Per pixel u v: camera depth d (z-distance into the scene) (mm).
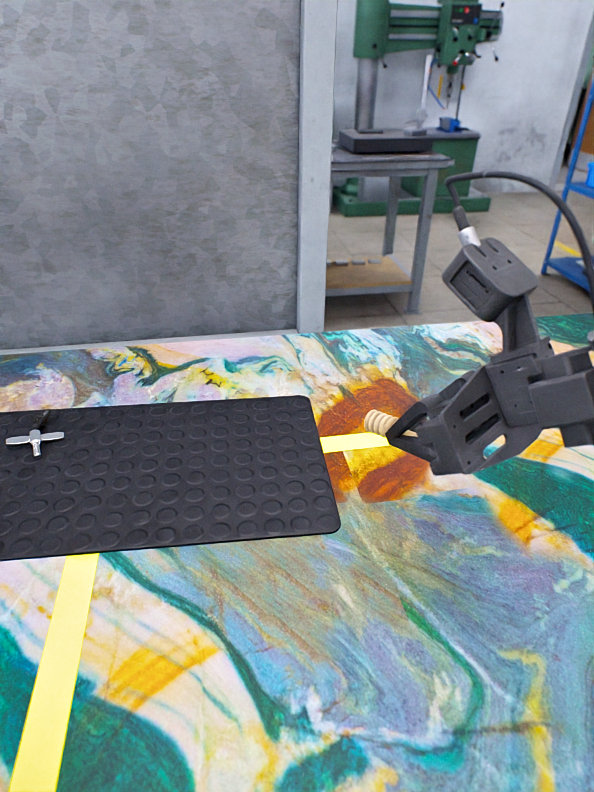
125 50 624
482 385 361
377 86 4714
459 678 368
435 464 347
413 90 4782
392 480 533
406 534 475
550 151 5296
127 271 763
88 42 614
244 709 350
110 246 741
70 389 664
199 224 745
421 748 331
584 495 517
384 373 703
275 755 327
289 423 605
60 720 343
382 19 4081
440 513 496
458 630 398
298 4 629
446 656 381
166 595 420
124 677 366
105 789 312
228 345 763
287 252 789
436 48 4186
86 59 622
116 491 512
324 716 346
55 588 425
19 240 716
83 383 676
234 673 369
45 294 761
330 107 676
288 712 348
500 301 334
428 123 4955
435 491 520
